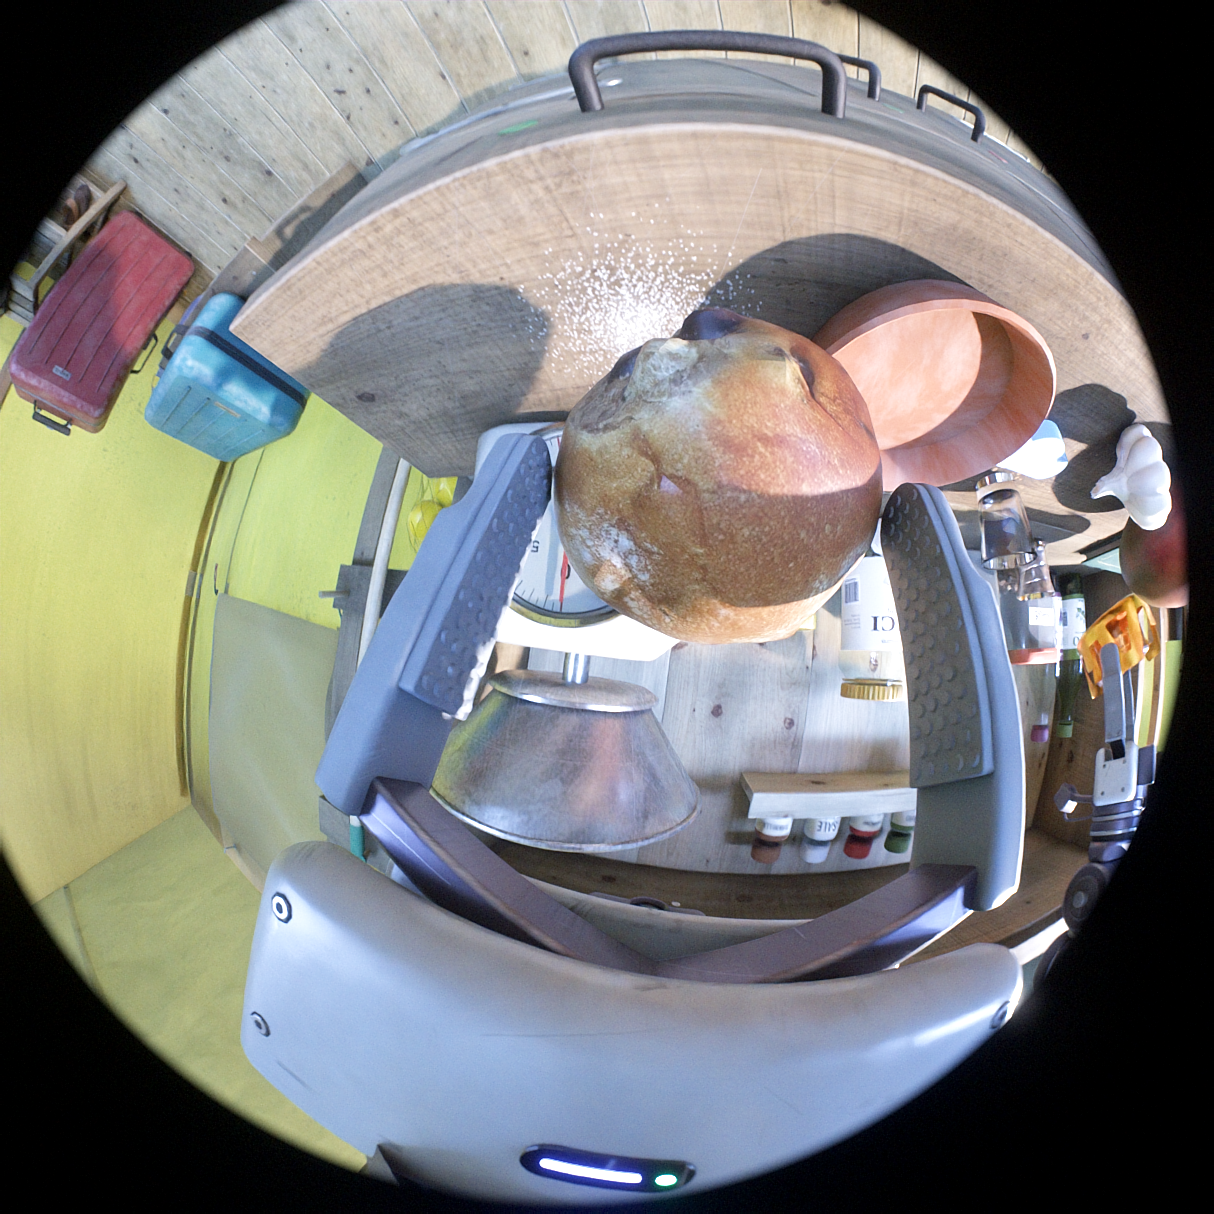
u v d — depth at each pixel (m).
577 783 0.156
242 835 0.672
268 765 0.643
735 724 0.389
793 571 0.065
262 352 0.141
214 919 0.446
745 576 0.067
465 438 0.244
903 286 0.062
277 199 0.451
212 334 0.377
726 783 0.374
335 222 0.126
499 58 0.221
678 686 0.420
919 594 0.054
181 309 0.681
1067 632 0.168
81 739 0.424
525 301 0.123
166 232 0.345
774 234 0.072
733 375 0.055
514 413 0.209
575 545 0.095
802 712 0.366
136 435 0.676
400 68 0.203
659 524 0.073
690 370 0.060
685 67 0.118
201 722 0.867
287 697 0.695
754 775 0.355
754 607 0.072
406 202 0.075
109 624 0.630
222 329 0.394
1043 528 0.141
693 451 0.062
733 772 0.375
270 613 0.747
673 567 0.078
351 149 0.384
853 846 0.264
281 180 0.397
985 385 0.075
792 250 0.075
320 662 0.656
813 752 0.349
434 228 0.087
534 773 0.159
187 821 0.754
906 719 0.312
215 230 0.451
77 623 0.489
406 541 0.676
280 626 0.715
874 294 0.072
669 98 0.071
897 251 0.055
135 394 0.624
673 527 0.070
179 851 0.603
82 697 0.471
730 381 0.055
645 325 0.129
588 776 0.159
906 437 0.135
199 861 0.618
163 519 0.860
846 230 0.059
